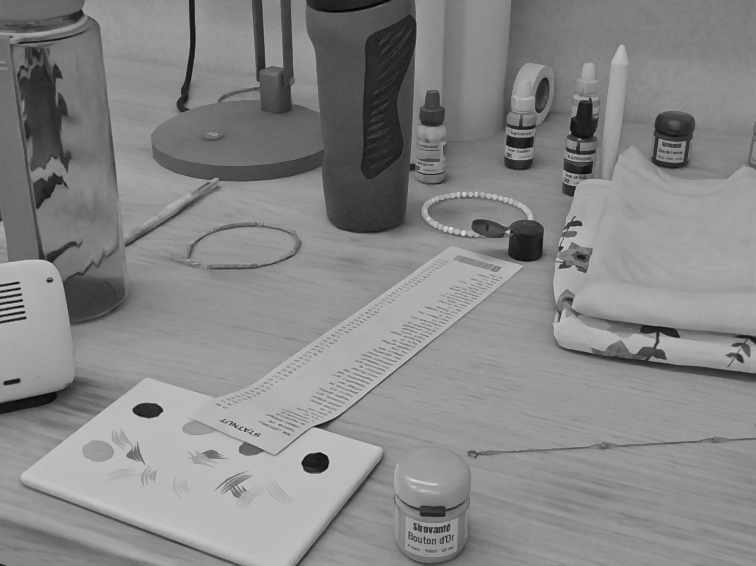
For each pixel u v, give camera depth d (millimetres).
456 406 559
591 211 752
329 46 692
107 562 463
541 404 561
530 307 659
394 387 575
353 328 632
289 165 859
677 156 877
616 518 477
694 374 588
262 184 847
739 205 724
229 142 871
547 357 604
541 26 1000
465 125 938
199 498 478
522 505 485
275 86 927
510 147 871
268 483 488
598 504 486
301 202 813
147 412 539
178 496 479
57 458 505
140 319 644
